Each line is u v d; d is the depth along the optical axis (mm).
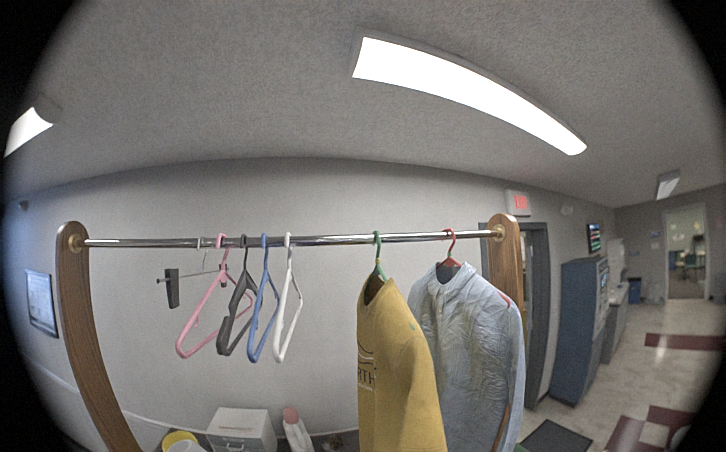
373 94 596
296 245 443
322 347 901
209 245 378
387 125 783
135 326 583
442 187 1231
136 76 250
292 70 454
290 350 853
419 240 535
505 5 237
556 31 250
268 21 286
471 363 436
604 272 1270
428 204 1182
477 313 415
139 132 461
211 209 827
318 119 706
